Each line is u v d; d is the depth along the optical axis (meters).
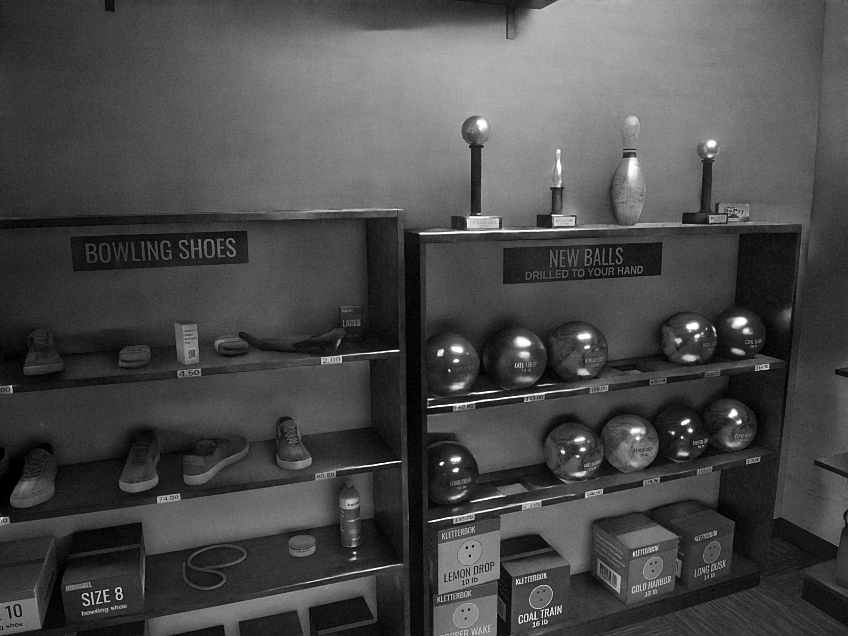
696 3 2.467
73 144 1.833
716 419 2.596
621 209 2.295
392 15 2.082
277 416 2.147
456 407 2.051
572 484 2.342
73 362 1.790
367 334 2.126
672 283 2.613
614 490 2.328
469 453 2.206
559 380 2.297
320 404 2.191
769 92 2.661
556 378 2.323
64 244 1.846
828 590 2.476
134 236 1.907
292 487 2.206
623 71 2.406
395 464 1.962
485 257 2.309
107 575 1.744
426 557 2.100
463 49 2.182
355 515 2.108
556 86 2.322
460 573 2.188
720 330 2.534
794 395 3.006
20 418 1.880
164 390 2.010
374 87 2.102
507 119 2.279
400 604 2.092
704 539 2.558
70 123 1.822
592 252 2.458
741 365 2.462
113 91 1.846
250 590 1.885
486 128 2.037
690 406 2.756
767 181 2.734
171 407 2.025
